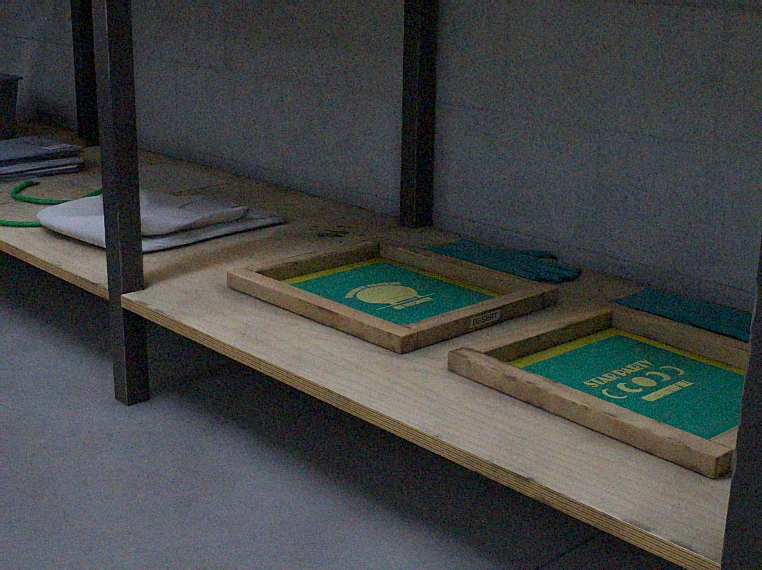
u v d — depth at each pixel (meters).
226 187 2.344
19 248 1.867
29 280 2.293
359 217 2.110
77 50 2.823
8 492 1.419
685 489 1.076
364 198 2.194
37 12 3.049
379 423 1.249
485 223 1.969
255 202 2.215
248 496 1.422
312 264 1.746
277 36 2.297
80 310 2.115
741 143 1.574
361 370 1.362
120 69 1.547
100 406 1.685
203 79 2.522
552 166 1.834
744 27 1.536
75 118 3.002
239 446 1.562
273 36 2.306
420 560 1.282
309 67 2.240
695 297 1.666
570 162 1.805
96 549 1.291
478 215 1.978
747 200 1.585
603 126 1.744
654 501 1.052
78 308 2.126
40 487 1.434
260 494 1.428
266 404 1.704
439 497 1.428
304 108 2.277
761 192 1.566
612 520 1.025
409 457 1.538
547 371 1.366
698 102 1.612
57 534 1.321
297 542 1.315
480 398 1.285
